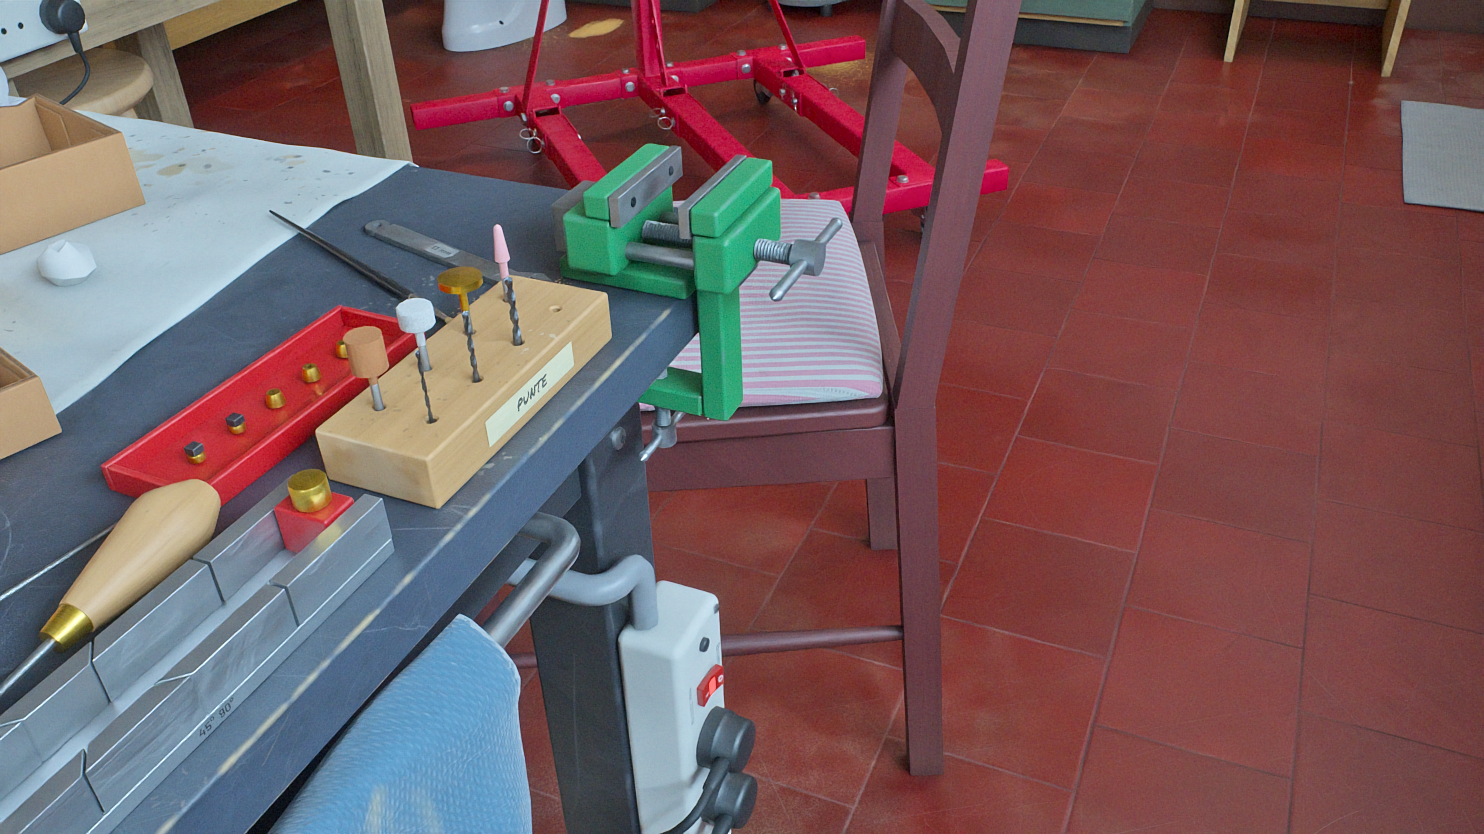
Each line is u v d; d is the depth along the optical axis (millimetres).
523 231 598
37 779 319
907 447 1028
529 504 451
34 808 291
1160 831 1198
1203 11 3422
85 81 1235
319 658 360
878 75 1215
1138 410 1802
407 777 408
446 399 434
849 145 2426
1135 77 2993
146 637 347
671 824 733
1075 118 2779
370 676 380
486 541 428
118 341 518
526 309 487
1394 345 1930
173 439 450
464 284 454
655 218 554
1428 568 1499
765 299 1100
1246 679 1359
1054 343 1967
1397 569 1500
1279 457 1696
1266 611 1446
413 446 411
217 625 365
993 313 2053
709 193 508
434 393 438
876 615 1461
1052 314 2044
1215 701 1334
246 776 336
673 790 714
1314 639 1406
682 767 699
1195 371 1885
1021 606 1466
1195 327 1995
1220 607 1454
